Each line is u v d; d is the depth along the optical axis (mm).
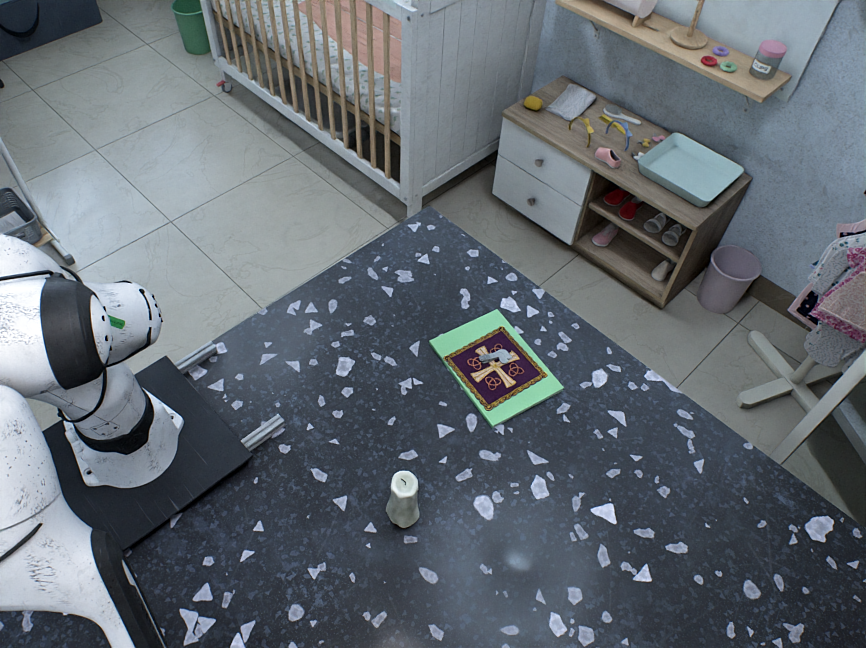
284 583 1111
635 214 2422
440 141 2492
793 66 1975
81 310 630
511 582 1123
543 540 1168
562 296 2521
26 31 3338
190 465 1206
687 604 1109
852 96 1939
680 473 1253
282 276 2541
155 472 1183
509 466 1252
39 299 623
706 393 2276
